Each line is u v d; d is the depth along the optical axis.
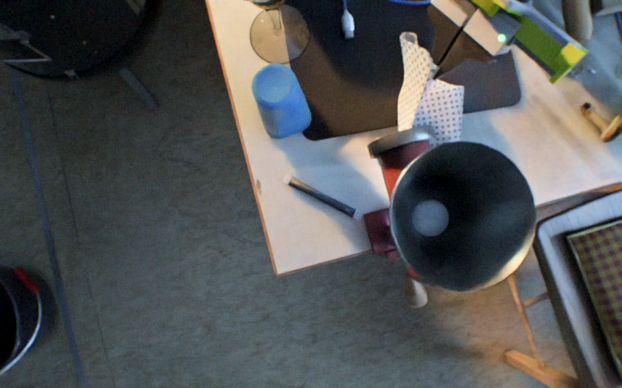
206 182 1.269
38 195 1.264
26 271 1.213
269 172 0.507
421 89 0.408
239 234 1.261
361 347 1.245
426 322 1.249
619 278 0.767
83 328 1.245
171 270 1.255
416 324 1.249
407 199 0.288
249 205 1.266
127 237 1.260
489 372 1.242
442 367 1.242
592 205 0.812
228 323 1.247
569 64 0.312
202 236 1.260
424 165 0.271
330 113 0.509
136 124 1.278
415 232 0.306
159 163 1.272
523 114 0.512
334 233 0.504
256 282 1.254
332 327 1.247
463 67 0.513
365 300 1.252
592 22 0.519
